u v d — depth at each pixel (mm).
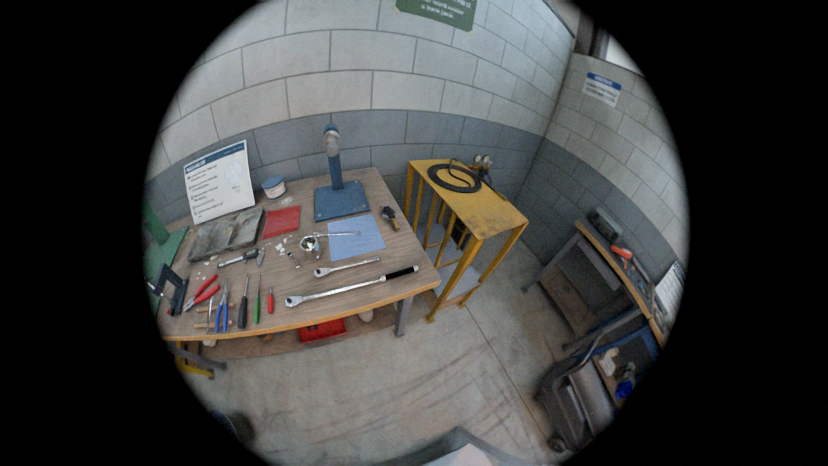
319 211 623
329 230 577
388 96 724
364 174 878
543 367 942
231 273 378
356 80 607
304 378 776
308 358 885
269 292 380
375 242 568
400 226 636
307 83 518
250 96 414
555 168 1386
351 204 674
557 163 1348
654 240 548
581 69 703
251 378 625
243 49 245
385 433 617
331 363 903
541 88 949
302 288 415
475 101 906
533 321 1257
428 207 1436
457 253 1227
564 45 632
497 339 1148
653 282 537
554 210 1513
